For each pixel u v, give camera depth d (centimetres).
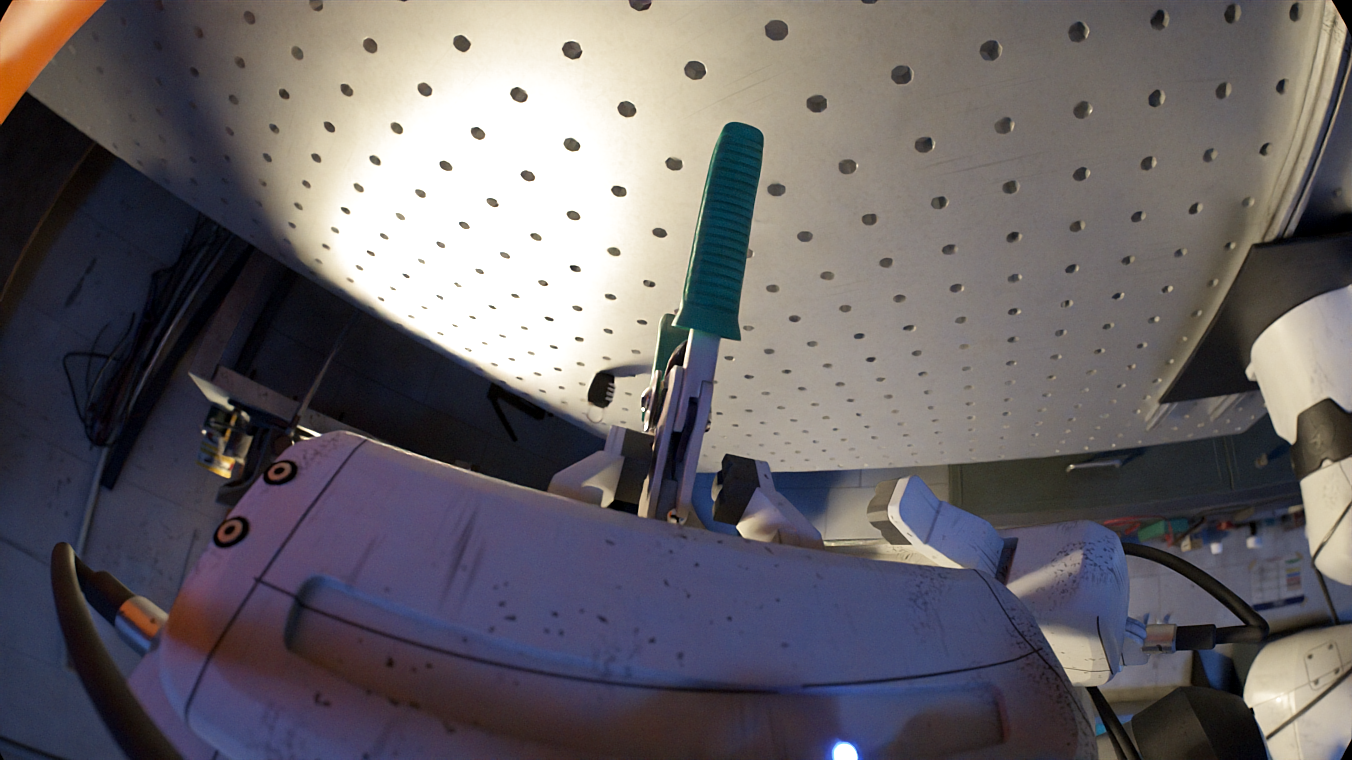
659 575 8.3
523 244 38.1
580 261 39.3
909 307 36.3
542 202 32.8
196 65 18.0
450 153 28.6
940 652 7.8
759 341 46.7
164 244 74.3
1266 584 48.1
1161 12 9.1
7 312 33.4
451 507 8.2
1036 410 47.8
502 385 74.0
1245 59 7.4
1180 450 57.9
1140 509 61.0
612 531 9.0
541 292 45.1
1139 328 28.9
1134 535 80.1
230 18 15.4
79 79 13.9
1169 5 8.3
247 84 20.9
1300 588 38.7
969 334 37.5
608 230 34.9
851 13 16.2
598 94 23.3
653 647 6.9
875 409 56.8
